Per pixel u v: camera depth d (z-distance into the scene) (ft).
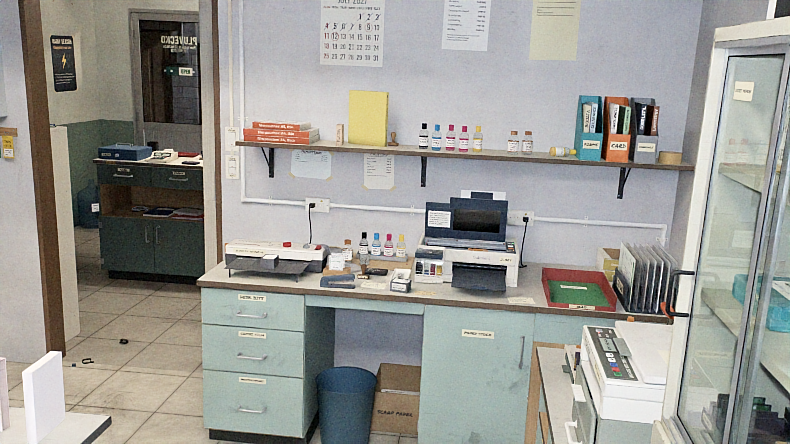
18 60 11.663
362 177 11.388
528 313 9.306
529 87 10.758
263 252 10.298
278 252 10.271
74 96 22.310
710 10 9.830
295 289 9.597
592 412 6.238
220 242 11.917
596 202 11.018
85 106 22.950
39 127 12.002
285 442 10.433
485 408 9.679
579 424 6.822
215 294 9.798
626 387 5.951
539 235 11.242
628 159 10.429
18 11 11.480
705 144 5.064
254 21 11.049
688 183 10.244
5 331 12.820
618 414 6.013
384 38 10.862
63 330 13.106
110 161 16.911
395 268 10.491
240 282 9.718
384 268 10.617
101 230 17.360
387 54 10.909
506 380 9.551
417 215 11.415
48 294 12.569
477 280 9.771
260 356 9.924
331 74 11.083
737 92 4.628
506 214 10.391
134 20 22.994
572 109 10.753
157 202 18.706
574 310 9.183
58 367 6.029
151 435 10.630
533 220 11.135
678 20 10.300
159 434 10.665
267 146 10.653
